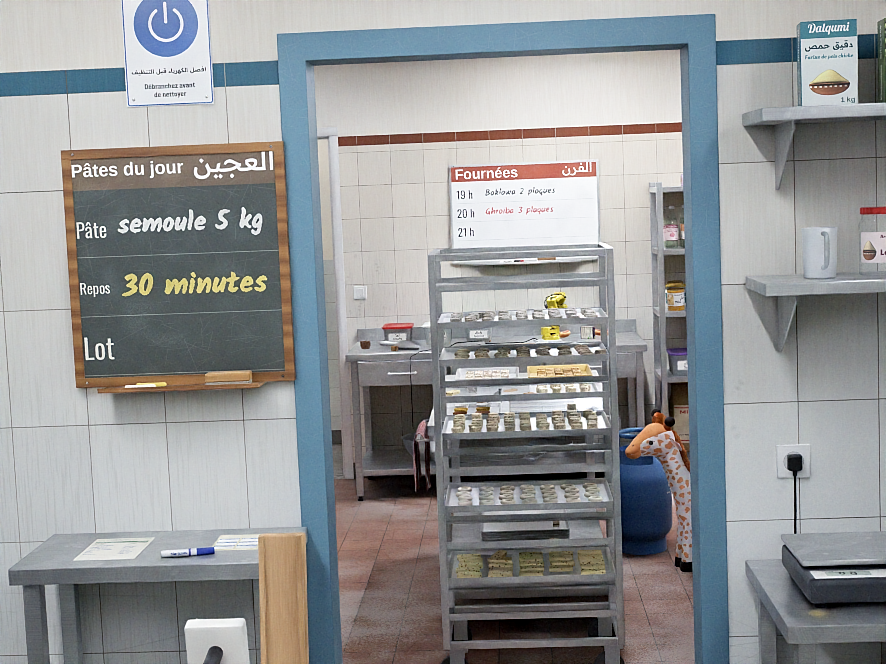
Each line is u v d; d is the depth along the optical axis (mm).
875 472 3660
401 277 8880
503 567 5287
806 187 3598
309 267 3663
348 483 8871
